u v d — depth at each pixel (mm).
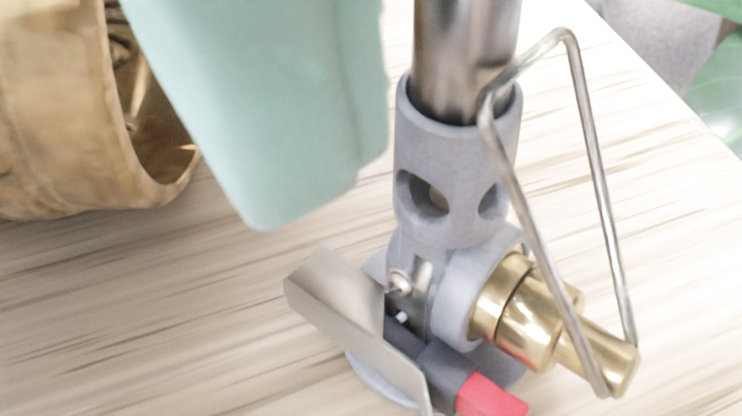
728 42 440
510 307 97
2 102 85
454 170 88
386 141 59
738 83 425
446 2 79
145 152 131
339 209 136
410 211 96
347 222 134
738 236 137
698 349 119
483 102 79
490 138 80
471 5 78
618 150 152
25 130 88
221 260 126
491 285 99
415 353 103
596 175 95
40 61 83
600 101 164
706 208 142
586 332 97
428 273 102
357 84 51
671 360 117
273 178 53
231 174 53
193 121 53
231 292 121
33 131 88
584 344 90
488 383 100
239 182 53
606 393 92
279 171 52
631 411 110
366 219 135
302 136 50
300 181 54
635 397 112
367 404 109
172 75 52
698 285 128
